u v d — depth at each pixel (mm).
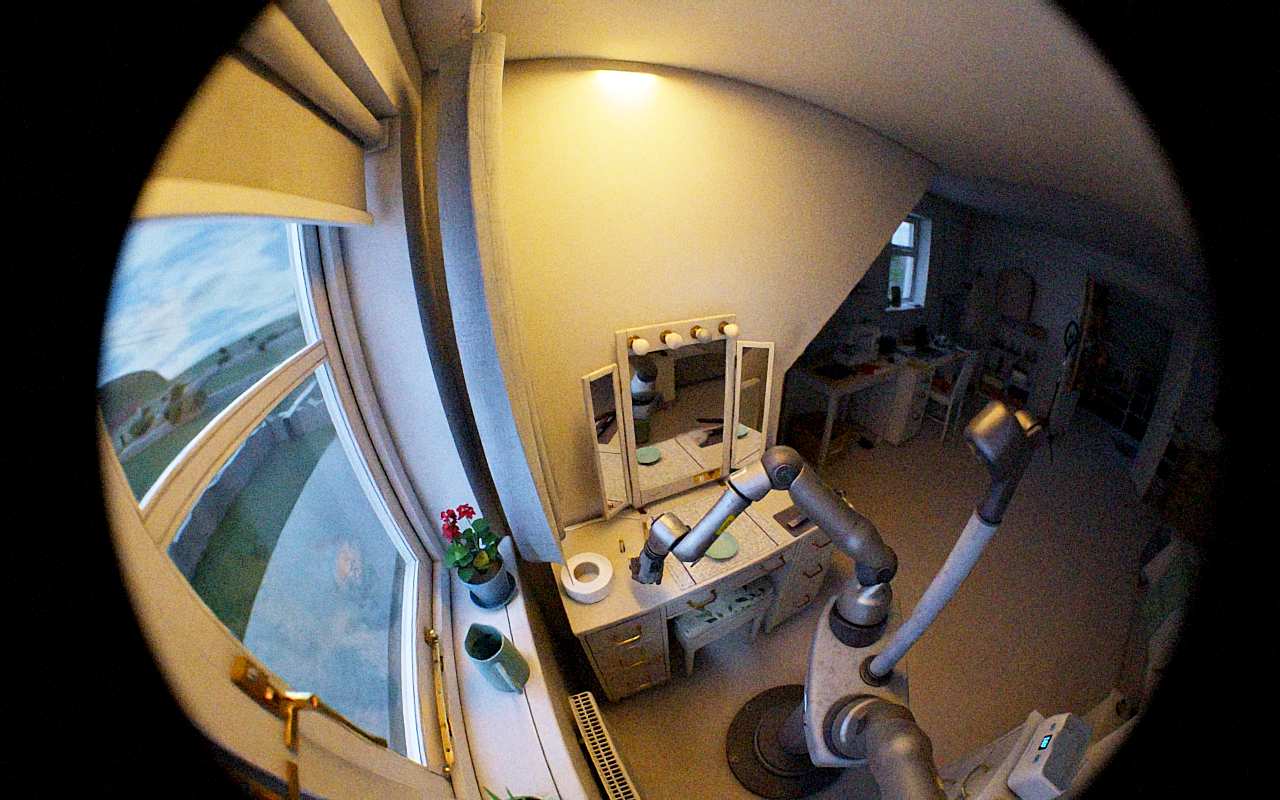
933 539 1887
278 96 111
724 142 929
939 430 3032
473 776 350
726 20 488
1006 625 1184
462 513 620
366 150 394
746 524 1220
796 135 1005
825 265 1293
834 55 573
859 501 2313
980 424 338
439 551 766
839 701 579
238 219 120
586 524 1250
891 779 242
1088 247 1843
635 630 988
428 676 465
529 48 551
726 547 1129
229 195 95
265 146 127
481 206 474
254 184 131
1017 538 1683
